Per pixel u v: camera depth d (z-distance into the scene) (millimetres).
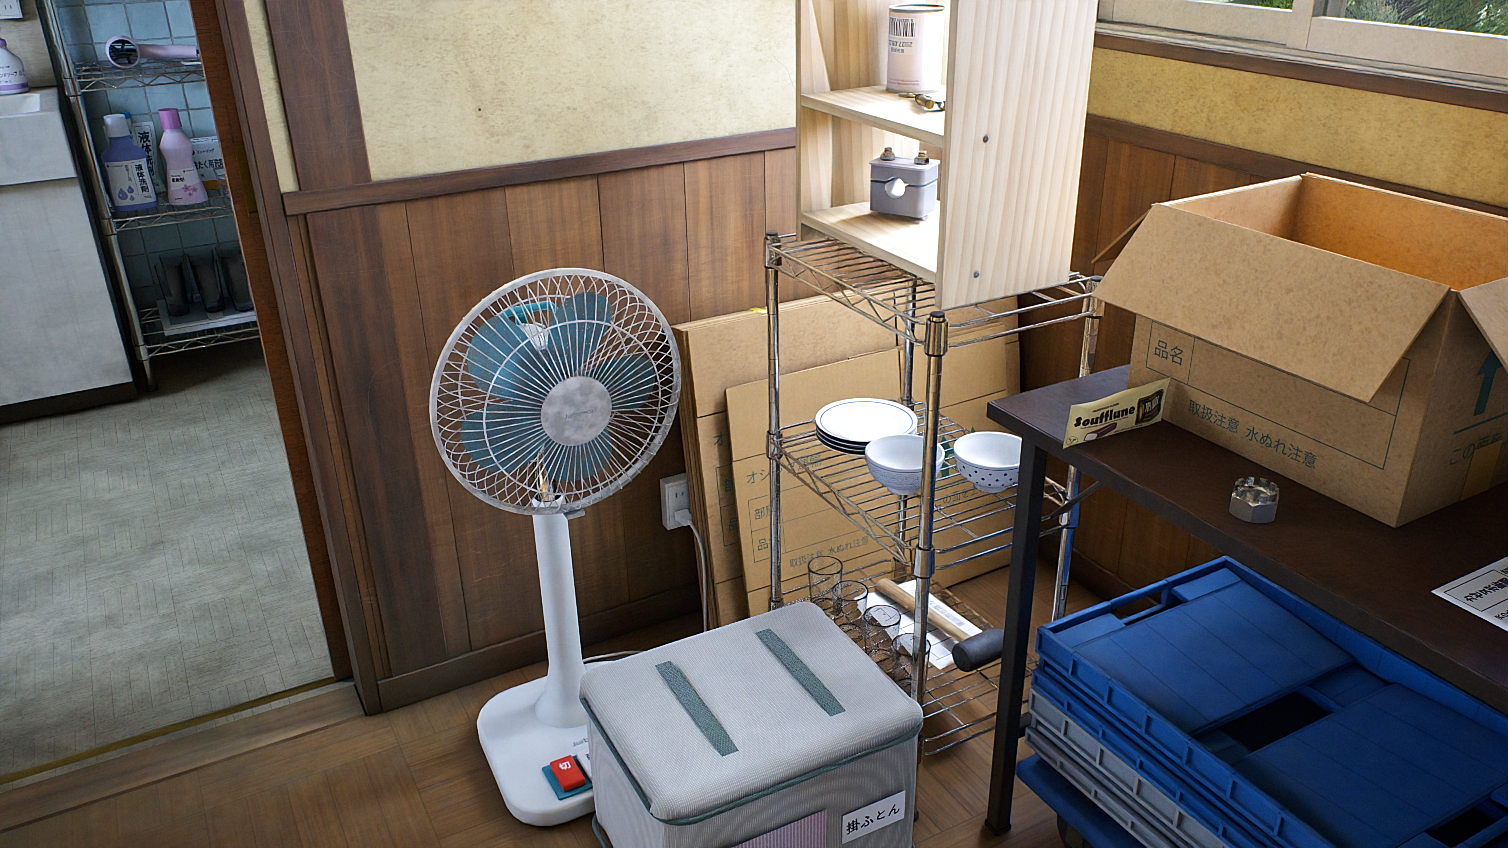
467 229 1883
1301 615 1723
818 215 1800
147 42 3465
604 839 1852
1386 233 1474
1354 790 1403
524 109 1854
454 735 2080
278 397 1963
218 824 1894
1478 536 1231
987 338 1545
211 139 3539
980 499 2463
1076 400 1557
